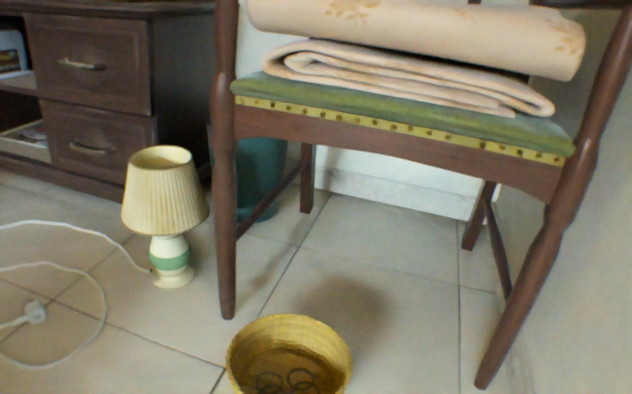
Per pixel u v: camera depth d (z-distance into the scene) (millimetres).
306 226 1104
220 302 747
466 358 734
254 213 792
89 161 999
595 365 437
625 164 470
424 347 752
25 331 671
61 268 829
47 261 839
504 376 698
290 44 538
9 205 1031
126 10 765
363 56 516
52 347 650
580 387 456
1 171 1201
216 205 645
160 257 789
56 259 859
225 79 553
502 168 500
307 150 1040
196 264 909
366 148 541
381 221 1167
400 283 922
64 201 1083
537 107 502
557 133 482
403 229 1139
